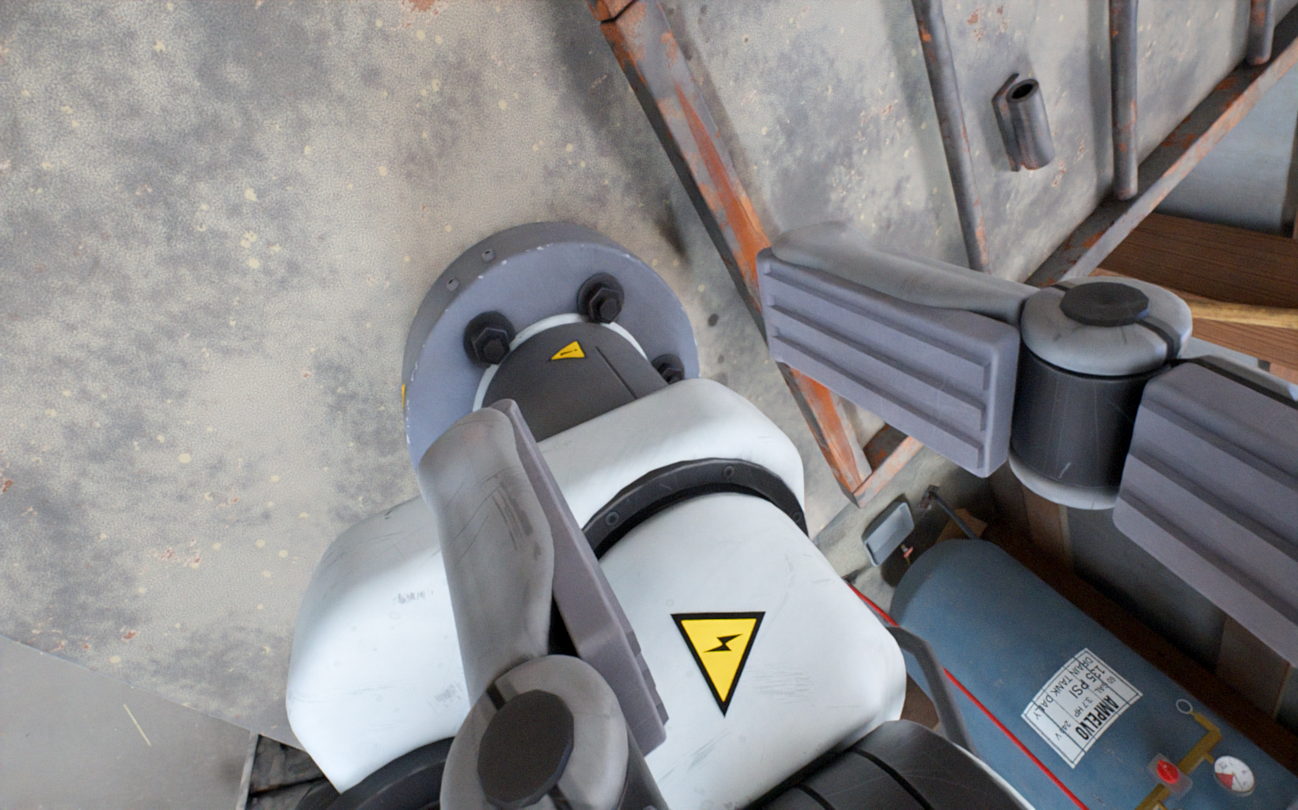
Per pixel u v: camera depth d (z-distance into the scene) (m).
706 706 0.139
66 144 0.226
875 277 0.064
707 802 0.131
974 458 0.058
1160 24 0.460
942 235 0.449
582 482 0.171
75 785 1.206
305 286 0.279
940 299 0.057
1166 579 1.771
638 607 0.152
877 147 0.390
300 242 0.271
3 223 0.227
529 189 0.306
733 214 0.335
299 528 0.324
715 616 0.148
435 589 0.157
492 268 0.268
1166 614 1.899
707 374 0.404
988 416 0.055
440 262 0.301
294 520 0.321
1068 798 1.438
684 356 0.332
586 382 0.237
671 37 0.282
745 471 0.186
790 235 0.077
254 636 0.337
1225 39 0.502
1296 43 0.506
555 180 0.310
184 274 0.257
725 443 0.181
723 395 0.199
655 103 0.292
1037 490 0.056
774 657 0.145
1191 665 1.855
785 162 0.365
